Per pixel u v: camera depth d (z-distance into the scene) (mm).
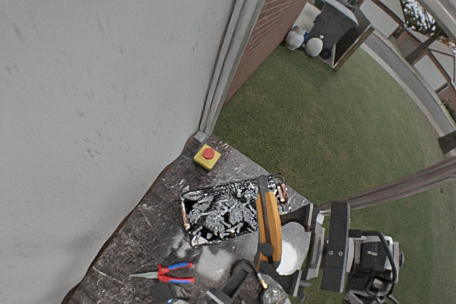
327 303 1241
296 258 589
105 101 182
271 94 2115
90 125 181
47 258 208
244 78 1917
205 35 284
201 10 212
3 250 113
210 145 687
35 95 97
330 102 2472
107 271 419
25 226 141
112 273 421
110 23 122
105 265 425
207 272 500
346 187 1851
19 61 70
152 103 291
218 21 285
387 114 3171
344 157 2046
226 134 1686
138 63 197
